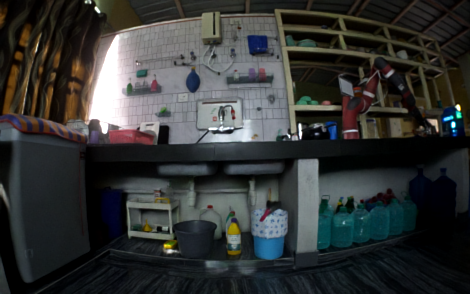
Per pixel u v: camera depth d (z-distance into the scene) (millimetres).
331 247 1186
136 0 2694
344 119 1454
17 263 554
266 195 1743
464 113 3035
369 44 1938
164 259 1196
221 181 1792
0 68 823
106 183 1891
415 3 2176
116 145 1299
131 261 1180
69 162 973
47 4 1097
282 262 1128
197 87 1878
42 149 777
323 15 1837
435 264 639
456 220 975
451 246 715
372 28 1928
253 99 1846
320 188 1702
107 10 2178
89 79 1839
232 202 1764
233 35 1935
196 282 978
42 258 672
